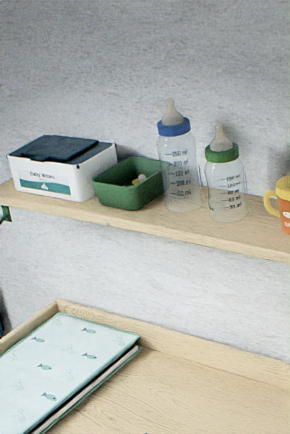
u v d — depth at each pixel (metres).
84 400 1.822
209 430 1.695
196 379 1.830
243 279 1.719
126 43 1.578
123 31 1.566
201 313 1.835
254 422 1.696
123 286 1.931
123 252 1.876
